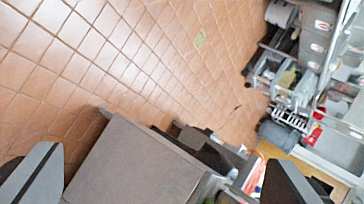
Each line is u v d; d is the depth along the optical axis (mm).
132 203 1858
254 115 6465
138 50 2232
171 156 1855
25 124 1741
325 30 3054
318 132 7282
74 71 1835
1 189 83
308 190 95
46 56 1636
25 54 1539
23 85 1611
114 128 2028
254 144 8117
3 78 1509
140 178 1882
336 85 5534
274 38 4373
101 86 2090
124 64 2177
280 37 4354
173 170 1830
